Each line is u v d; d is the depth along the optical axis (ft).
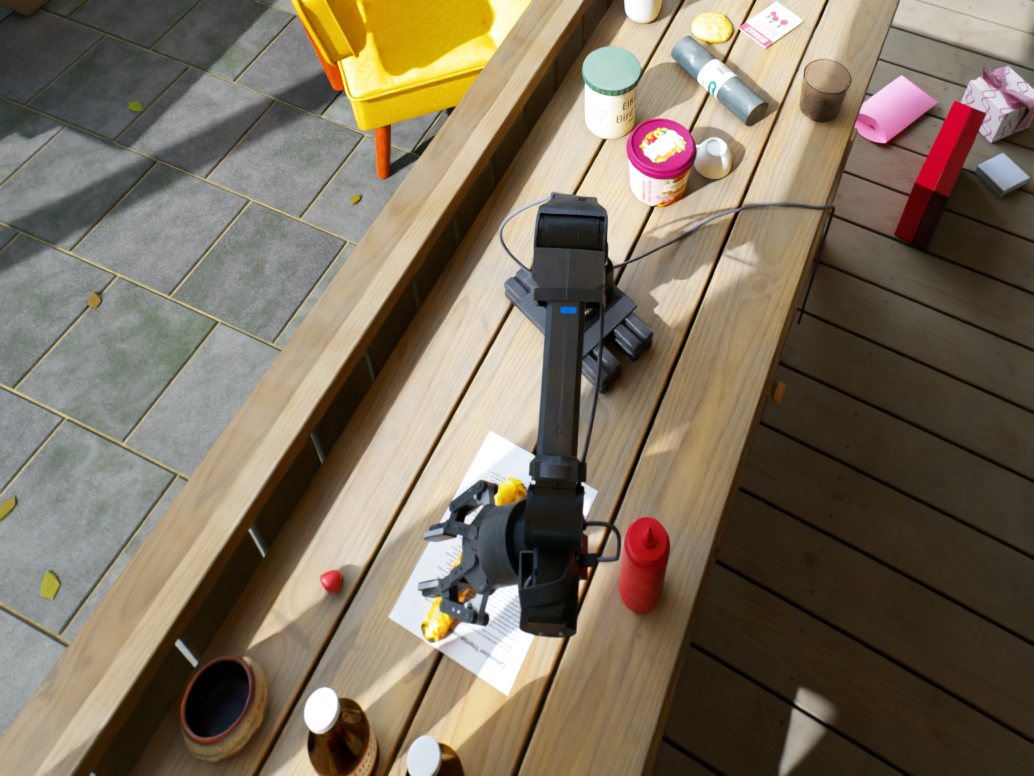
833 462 7.527
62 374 7.996
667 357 5.070
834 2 6.760
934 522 7.286
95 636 4.009
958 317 8.303
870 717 6.567
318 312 4.842
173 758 4.075
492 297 5.283
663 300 5.275
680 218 5.608
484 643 4.279
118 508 7.349
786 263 5.426
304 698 4.175
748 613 6.898
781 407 7.779
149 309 8.334
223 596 4.607
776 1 6.767
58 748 3.803
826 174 5.815
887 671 6.719
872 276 8.527
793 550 7.144
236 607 4.380
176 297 8.403
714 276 5.370
